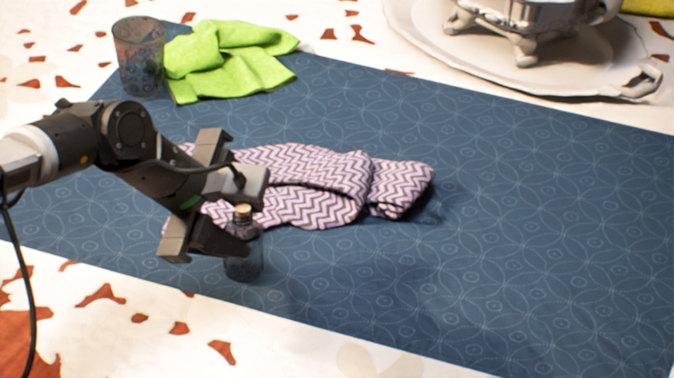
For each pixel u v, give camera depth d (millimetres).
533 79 1769
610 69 1786
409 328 1448
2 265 1502
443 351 1425
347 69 1782
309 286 1490
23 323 1441
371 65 1791
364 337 1437
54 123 1227
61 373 1391
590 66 1793
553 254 1537
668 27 1873
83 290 1478
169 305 1465
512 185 1622
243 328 1443
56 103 1281
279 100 1730
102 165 1277
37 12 1861
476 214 1582
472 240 1550
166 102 1721
